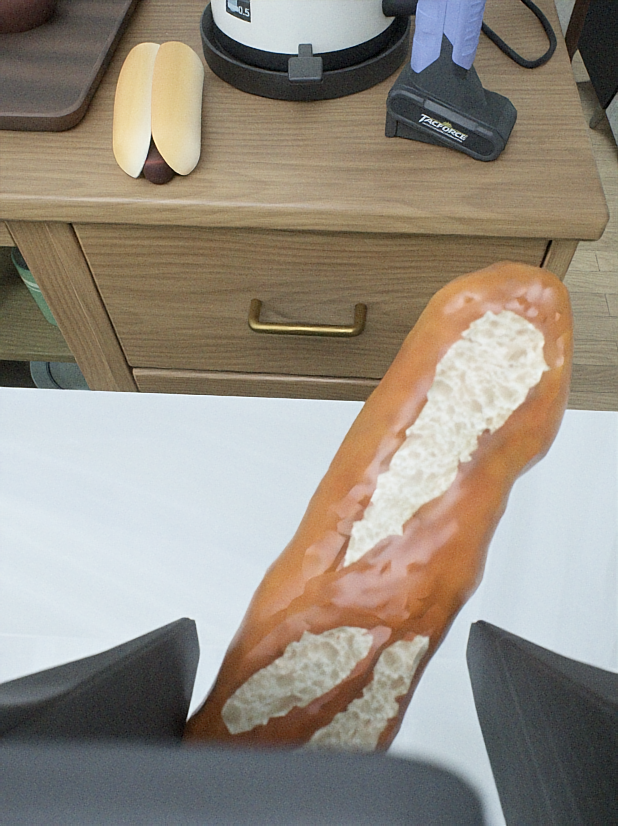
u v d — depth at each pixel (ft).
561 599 1.192
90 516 1.299
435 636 0.421
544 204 1.523
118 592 1.214
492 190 1.553
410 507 0.424
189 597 1.206
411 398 0.431
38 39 1.934
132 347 2.087
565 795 0.290
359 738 0.409
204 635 1.168
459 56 1.464
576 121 1.695
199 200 1.557
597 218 1.509
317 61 1.624
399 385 0.439
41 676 0.288
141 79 1.553
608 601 1.189
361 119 1.717
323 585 0.417
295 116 1.729
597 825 0.259
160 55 1.617
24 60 1.873
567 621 1.170
